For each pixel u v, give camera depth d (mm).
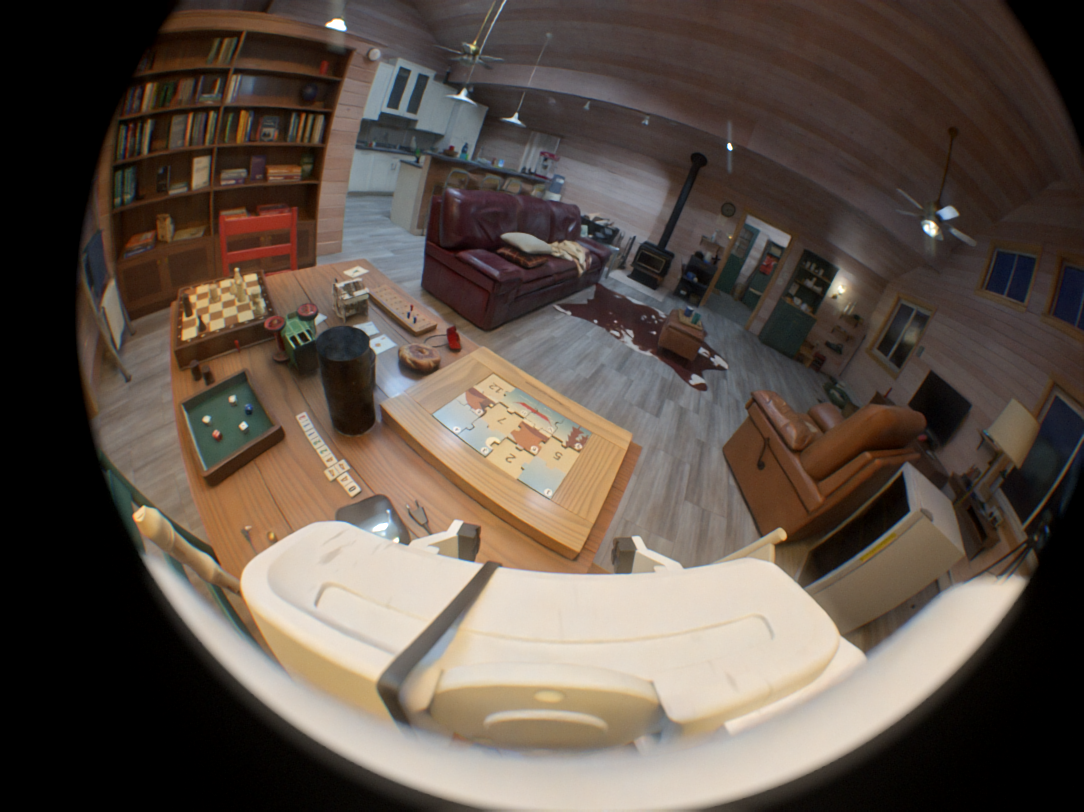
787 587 66
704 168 4686
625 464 661
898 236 2714
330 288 781
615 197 5641
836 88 2016
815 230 4304
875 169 2507
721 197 4896
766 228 7293
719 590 74
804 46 1828
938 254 2431
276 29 660
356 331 443
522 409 648
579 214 4064
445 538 104
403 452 468
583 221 5288
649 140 4756
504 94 5198
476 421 565
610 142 5348
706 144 4134
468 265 2085
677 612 65
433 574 69
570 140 5673
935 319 2420
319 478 328
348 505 289
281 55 851
